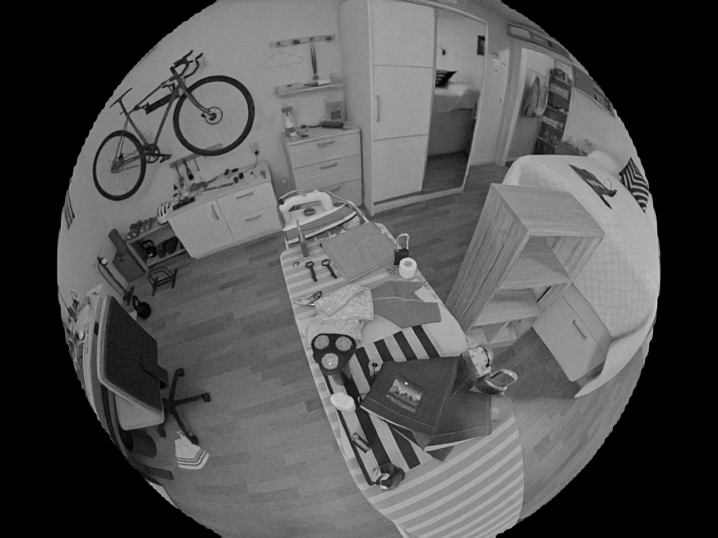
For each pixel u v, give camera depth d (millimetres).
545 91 2270
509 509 218
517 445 328
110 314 593
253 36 1184
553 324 1172
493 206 798
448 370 424
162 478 685
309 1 1069
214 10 725
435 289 1694
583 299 925
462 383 427
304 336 532
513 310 1081
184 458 874
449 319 544
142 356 735
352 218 843
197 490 733
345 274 648
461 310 1161
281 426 1105
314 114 1940
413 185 2281
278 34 1257
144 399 606
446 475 316
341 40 1455
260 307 1644
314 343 349
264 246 2080
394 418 379
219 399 1185
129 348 659
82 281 1051
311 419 1138
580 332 943
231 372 1311
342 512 776
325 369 322
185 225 1681
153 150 1296
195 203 1613
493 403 359
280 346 1440
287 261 695
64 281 708
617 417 637
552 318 1174
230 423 1091
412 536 601
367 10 950
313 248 727
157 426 978
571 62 1011
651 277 419
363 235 752
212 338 1469
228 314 1605
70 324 642
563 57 1090
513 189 767
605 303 750
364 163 2041
